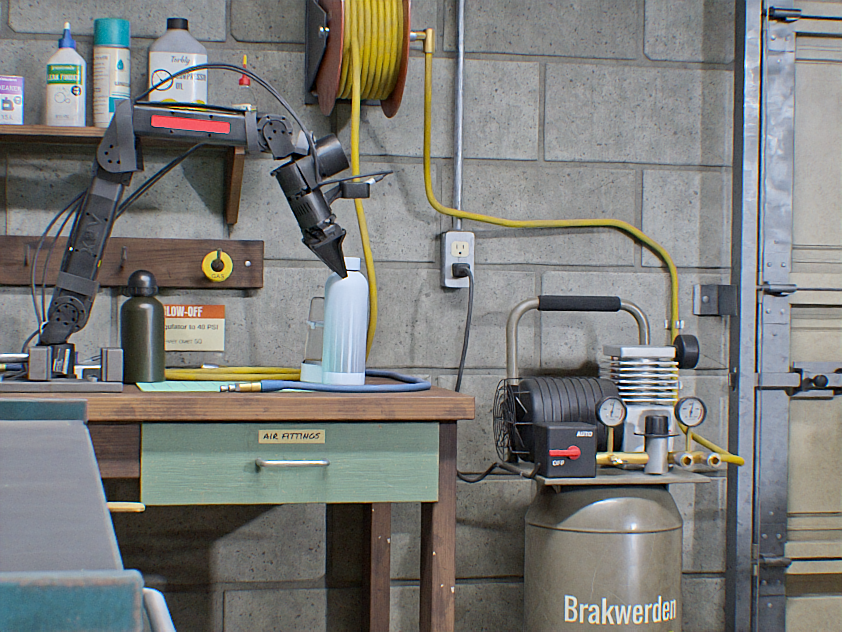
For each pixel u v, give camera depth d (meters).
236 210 3.130
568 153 3.312
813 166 3.397
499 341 3.289
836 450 3.419
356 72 2.907
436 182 3.261
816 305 3.408
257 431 2.554
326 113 3.032
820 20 3.360
